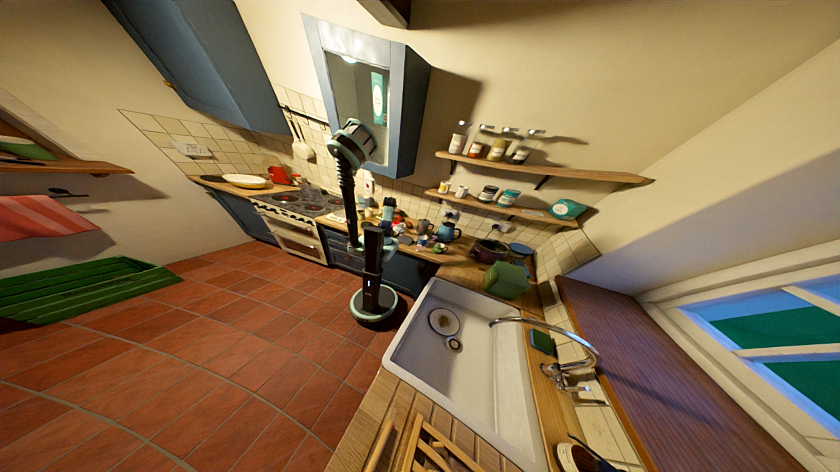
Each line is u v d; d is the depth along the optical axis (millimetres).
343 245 1661
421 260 1419
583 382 735
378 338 1569
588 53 982
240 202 1857
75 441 1184
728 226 768
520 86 1079
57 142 1429
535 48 1016
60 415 1243
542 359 843
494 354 1020
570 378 780
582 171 1088
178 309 1640
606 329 815
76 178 1512
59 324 1548
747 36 900
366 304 1463
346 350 1476
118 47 1475
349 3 1189
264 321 1594
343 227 1483
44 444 1183
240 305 1687
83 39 1412
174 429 1194
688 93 973
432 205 1655
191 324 1557
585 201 1261
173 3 1266
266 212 1733
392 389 669
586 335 771
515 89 1089
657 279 939
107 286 1579
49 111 1400
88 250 1677
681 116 1004
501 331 1058
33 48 1346
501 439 650
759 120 846
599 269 987
